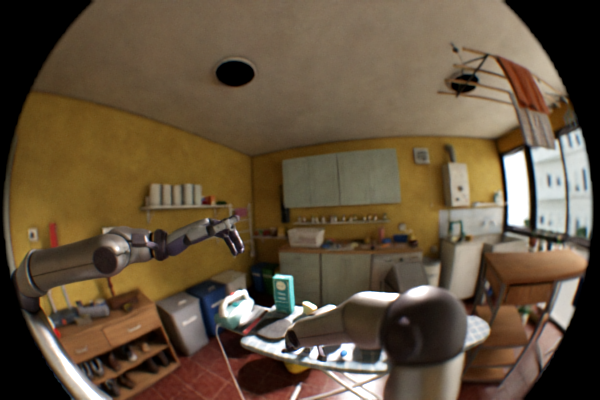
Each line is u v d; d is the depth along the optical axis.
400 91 1.111
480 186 1.665
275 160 2.810
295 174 2.355
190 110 1.258
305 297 2.072
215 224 0.319
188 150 1.693
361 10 0.438
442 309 0.096
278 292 0.789
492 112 0.917
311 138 2.316
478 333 0.327
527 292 0.309
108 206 0.862
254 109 1.459
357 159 2.056
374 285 1.772
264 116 1.618
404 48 0.639
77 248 0.112
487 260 0.729
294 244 2.224
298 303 2.131
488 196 1.610
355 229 2.404
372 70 0.917
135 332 0.658
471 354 0.546
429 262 1.732
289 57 0.832
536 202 0.786
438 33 0.421
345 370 0.402
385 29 0.532
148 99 0.899
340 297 1.910
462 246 1.481
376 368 0.376
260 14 0.479
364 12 0.447
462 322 0.082
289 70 0.963
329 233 2.541
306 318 0.307
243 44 0.674
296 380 0.957
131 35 0.299
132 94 0.755
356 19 0.504
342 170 2.128
